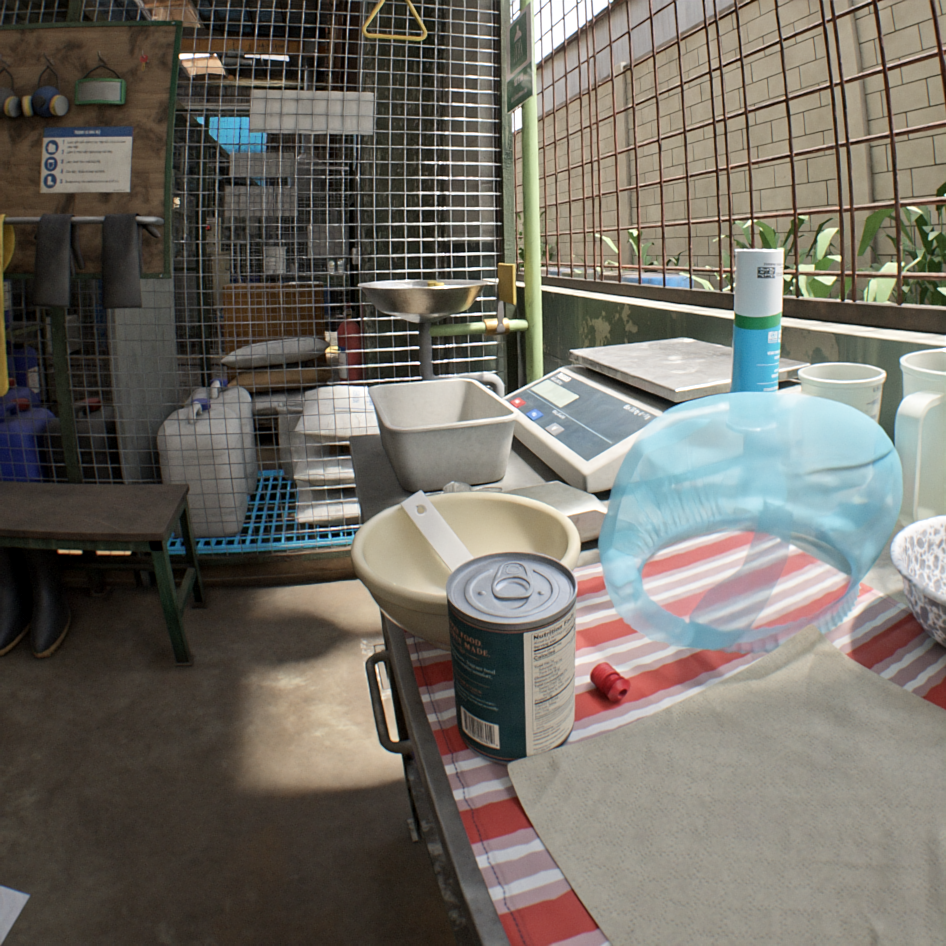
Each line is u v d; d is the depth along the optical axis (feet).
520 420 2.485
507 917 0.443
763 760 0.696
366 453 2.379
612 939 0.401
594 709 0.882
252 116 5.456
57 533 3.449
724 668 0.964
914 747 0.636
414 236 10.132
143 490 4.519
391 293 4.011
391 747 1.066
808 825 0.541
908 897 0.367
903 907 0.355
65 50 4.608
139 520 3.925
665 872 0.503
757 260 1.824
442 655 1.055
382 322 9.855
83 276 4.627
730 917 0.411
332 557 5.415
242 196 11.693
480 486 2.044
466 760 0.752
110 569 4.391
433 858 1.821
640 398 2.257
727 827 0.569
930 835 0.454
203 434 5.081
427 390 2.623
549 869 0.526
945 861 0.401
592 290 5.147
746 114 3.254
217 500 5.265
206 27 60.026
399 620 0.997
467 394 2.662
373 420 5.968
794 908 0.404
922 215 9.222
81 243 4.642
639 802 0.644
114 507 4.072
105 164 4.756
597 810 0.634
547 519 1.332
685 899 0.452
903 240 11.076
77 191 4.642
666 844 0.554
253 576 5.222
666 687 0.929
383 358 9.826
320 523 5.635
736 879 0.472
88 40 4.700
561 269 21.149
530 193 4.747
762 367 1.800
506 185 6.300
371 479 2.085
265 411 9.989
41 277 4.114
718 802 0.622
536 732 0.743
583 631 1.143
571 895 0.479
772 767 0.676
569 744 0.790
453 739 0.803
